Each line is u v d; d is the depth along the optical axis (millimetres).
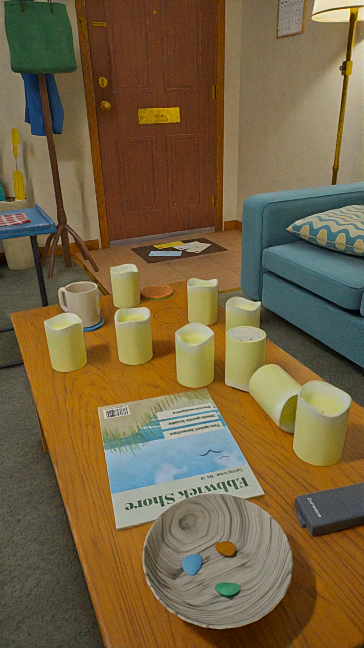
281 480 666
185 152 3369
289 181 3055
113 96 3012
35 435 1463
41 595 981
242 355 838
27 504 1208
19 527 1142
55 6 2221
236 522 574
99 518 612
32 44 2215
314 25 2570
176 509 572
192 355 856
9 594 985
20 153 2907
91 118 2992
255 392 796
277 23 2826
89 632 909
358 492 615
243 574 525
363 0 1867
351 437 746
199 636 473
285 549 516
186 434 755
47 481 1281
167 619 490
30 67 2251
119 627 483
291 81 2836
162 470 682
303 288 1757
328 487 651
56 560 1056
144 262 3054
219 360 982
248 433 762
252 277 1996
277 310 1906
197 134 3352
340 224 1689
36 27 2214
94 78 2922
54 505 1203
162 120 3203
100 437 763
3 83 2721
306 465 692
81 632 910
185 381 889
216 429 764
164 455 711
